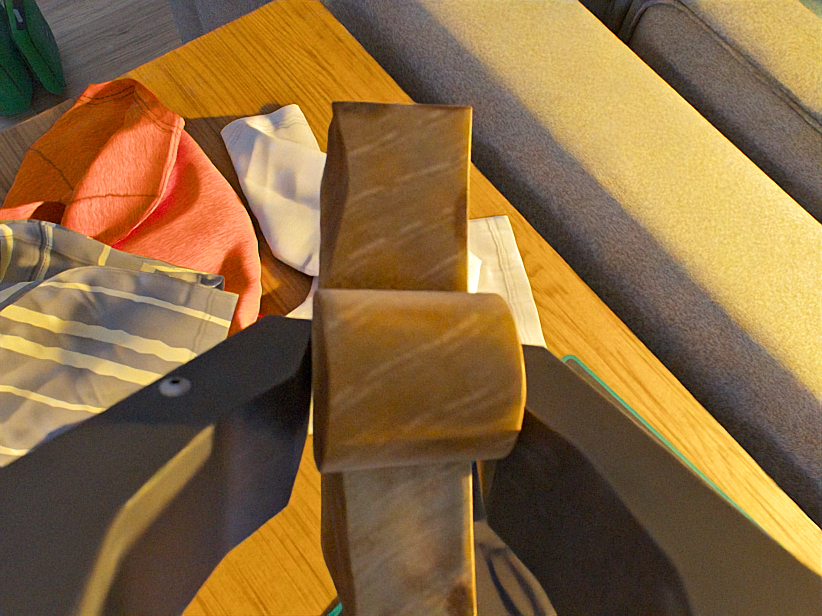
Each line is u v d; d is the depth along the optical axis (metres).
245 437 0.079
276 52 0.519
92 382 0.378
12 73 1.205
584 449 0.077
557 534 0.082
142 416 0.071
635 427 0.083
